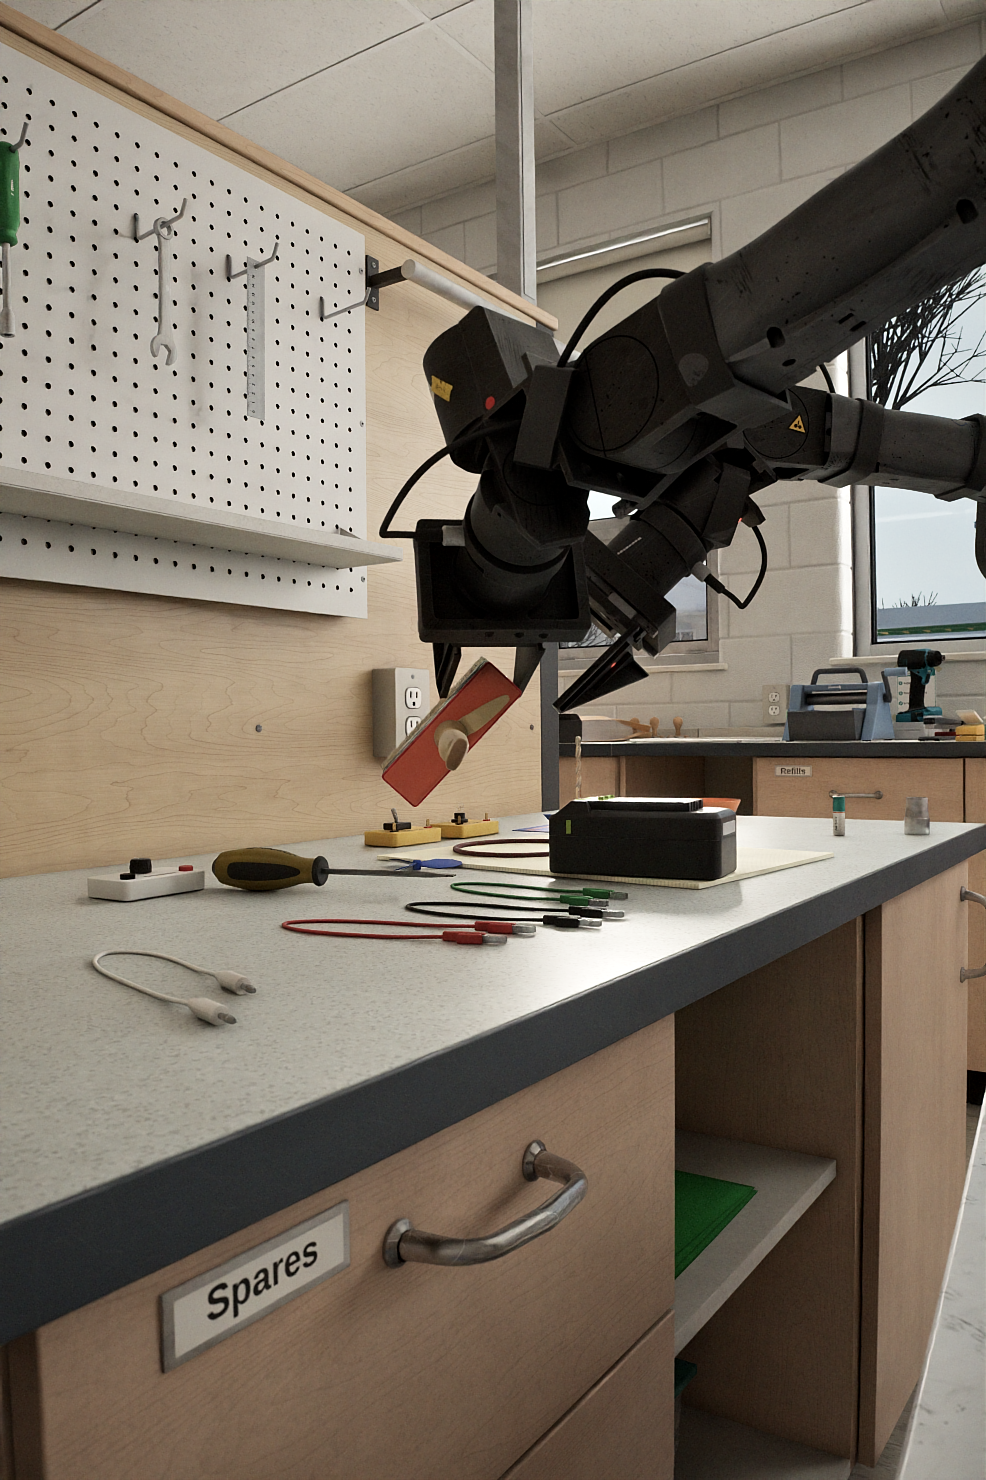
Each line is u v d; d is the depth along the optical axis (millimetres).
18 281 996
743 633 3398
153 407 1126
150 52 3105
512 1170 541
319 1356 425
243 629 1270
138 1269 325
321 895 896
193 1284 372
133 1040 470
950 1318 340
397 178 3894
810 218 434
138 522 1045
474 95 3372
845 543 3255
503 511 545
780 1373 1159
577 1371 595
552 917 748
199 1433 374
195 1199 344
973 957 2472
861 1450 1129
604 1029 569
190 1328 370
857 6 2918
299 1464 415
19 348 998
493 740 1697
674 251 3588
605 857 958
